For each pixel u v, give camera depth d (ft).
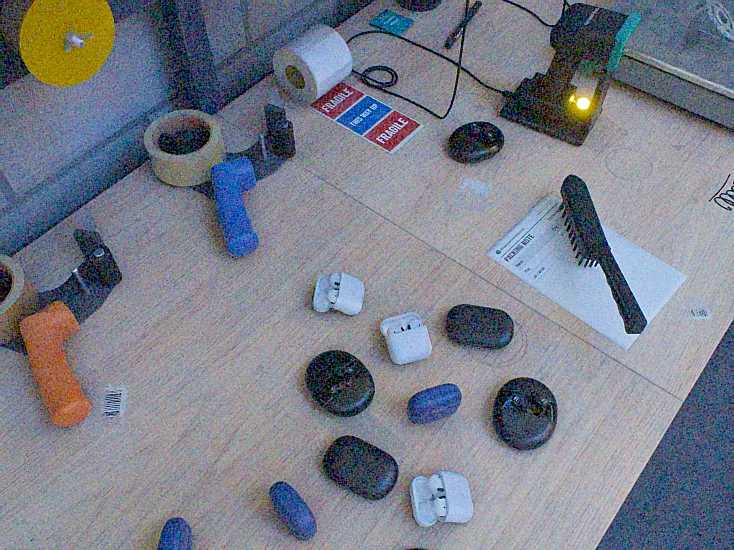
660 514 5.268
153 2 3.148
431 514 2.306
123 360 2.666
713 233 3.055
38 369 2.486
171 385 2.605
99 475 2.402
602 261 2.725
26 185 3.119
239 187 3.043
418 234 3.042
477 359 2.679
